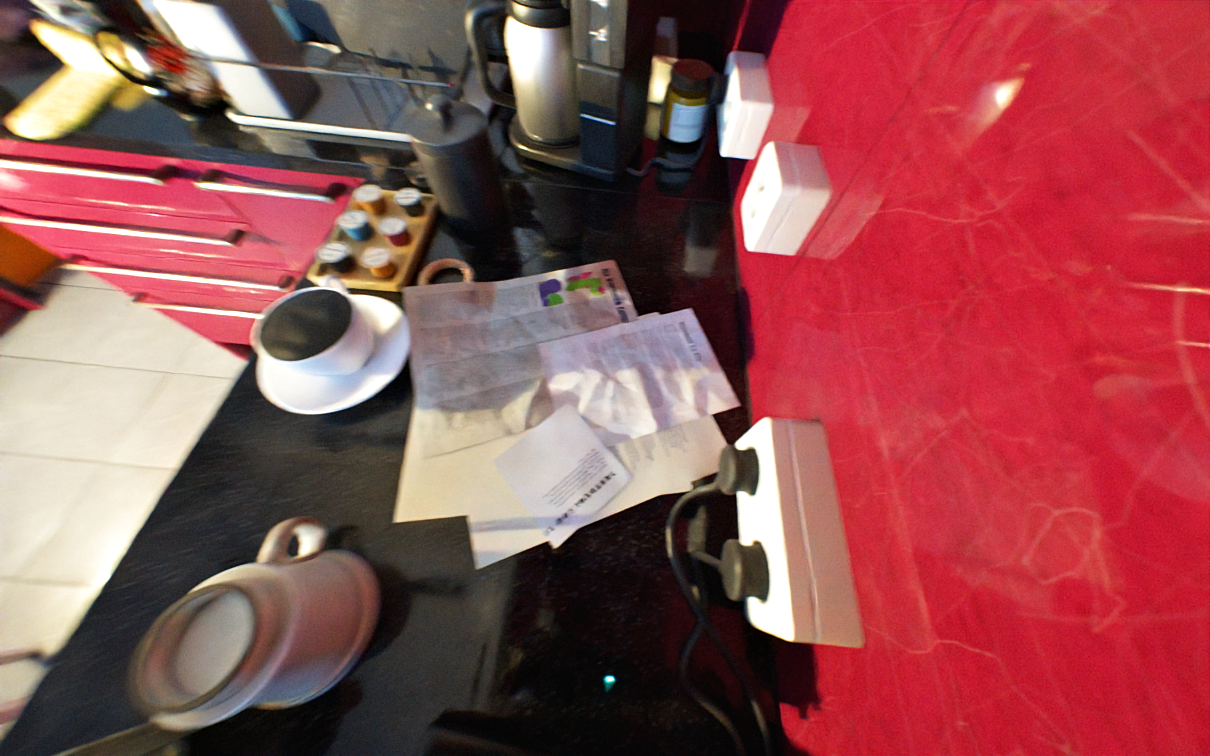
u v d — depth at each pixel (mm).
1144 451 111
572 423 409
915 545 188
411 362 418
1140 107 119
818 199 308
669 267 530
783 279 379
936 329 188
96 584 1052
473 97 700
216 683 227
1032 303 145
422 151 440
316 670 271
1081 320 129
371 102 673
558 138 595
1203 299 102
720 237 566
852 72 290
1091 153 131
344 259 467
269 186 679
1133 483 112
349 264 477
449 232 538
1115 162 124
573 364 444
